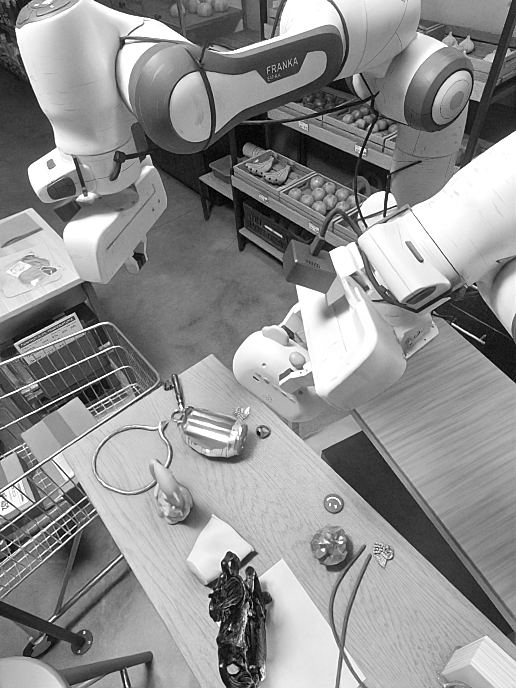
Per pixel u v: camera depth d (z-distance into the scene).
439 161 0.769
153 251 2.948
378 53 0.583
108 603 1.602
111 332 1.691
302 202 2.184
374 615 0.631
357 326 0.392
